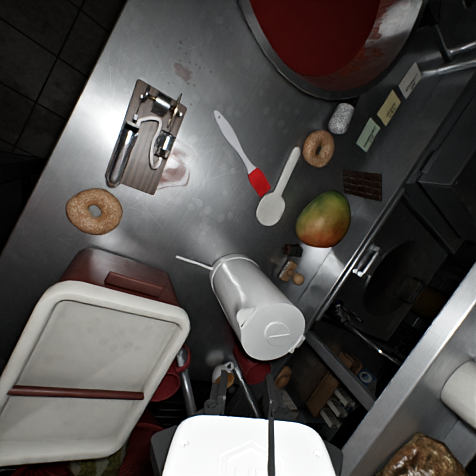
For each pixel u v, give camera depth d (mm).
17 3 872
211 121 479
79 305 336
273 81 501
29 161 780
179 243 538
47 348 338
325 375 969
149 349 406
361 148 655
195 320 626
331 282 692
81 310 339
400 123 682
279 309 415
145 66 407
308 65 462
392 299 936
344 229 572
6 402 333
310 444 151
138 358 403
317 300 703
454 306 264
